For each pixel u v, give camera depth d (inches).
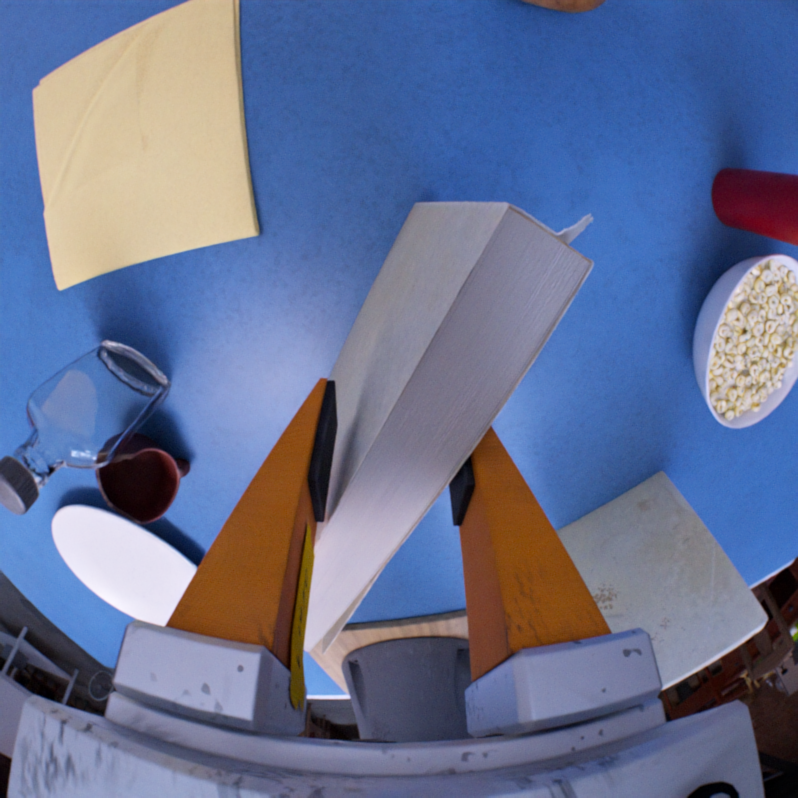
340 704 110.14
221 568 2.10
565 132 8.34
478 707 2.06
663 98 7.47
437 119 8.28
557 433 13.07
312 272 10.20
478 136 8.50
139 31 5.88
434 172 8.99
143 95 6.94
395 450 3.02
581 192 9.18
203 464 13.25
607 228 9.66
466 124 8.34
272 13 6.41
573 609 2.00
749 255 9.74
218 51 6.61
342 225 9.61
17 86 5.61
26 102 6.09
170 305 10.35
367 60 7.39
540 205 9.41
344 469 3.57
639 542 12.63
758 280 8.23
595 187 9.09
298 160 8.68
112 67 6.28
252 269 10.04
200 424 12.42
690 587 9.93
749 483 15.52
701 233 9.53
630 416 12.87
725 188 8.07
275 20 6.54
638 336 11.34
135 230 8.90
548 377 11.99
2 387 11.22
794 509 17.78
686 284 10.42
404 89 7.84
